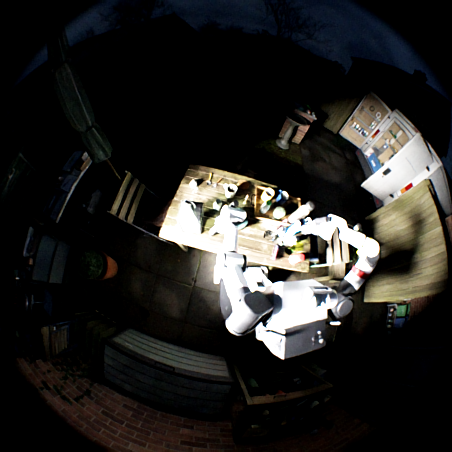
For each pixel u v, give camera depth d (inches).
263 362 49.92
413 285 29.47
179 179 80.68
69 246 44.81
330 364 48.35
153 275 60.09
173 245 66.73
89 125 23.51
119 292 53.76
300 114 86.34
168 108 111.70
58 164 73.67
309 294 14.35
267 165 94.17
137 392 20.83
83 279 50.95
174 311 55.61
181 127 100.04
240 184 48.50
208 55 110.79
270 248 41.87
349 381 39.28
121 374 22.92
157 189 76.50
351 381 38.86
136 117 84.86
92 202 61.10
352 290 17.46
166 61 106.45
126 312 50.88
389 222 61.15
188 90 134.59
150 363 28.21
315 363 49.38
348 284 18.20
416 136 21.71
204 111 113.52
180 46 86.90
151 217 49.74
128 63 42.81
